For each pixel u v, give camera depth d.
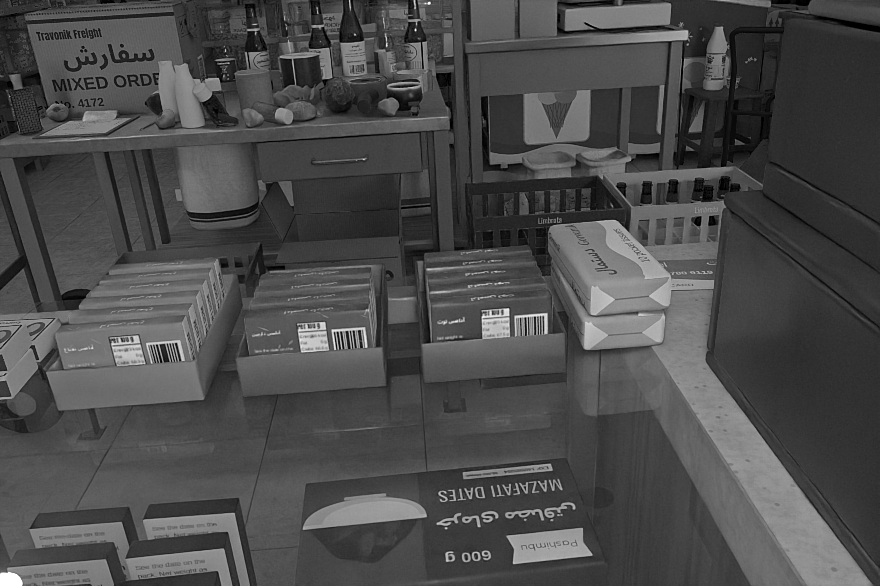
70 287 2.873
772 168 0.367
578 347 0.590
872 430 0.274
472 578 0.446
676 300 0.518
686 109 3.780
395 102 1.671
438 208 1.758
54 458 1.890
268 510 1.676
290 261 1.821
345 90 1.703
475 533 0.478
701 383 0.423
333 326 0.427
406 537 0.478
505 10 2.175
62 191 4.074
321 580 0.449
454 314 0.429
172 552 0.473
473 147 2.315
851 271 0.293
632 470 0.530
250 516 1.661
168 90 1.715
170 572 0.478
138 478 1.801
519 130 3.844
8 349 0.443
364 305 0.430
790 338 0.330
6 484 1.805
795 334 0.325
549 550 0.462
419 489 0.519
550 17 2.187
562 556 0.457
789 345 0.331
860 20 0.305
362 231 2.132
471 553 0.463
